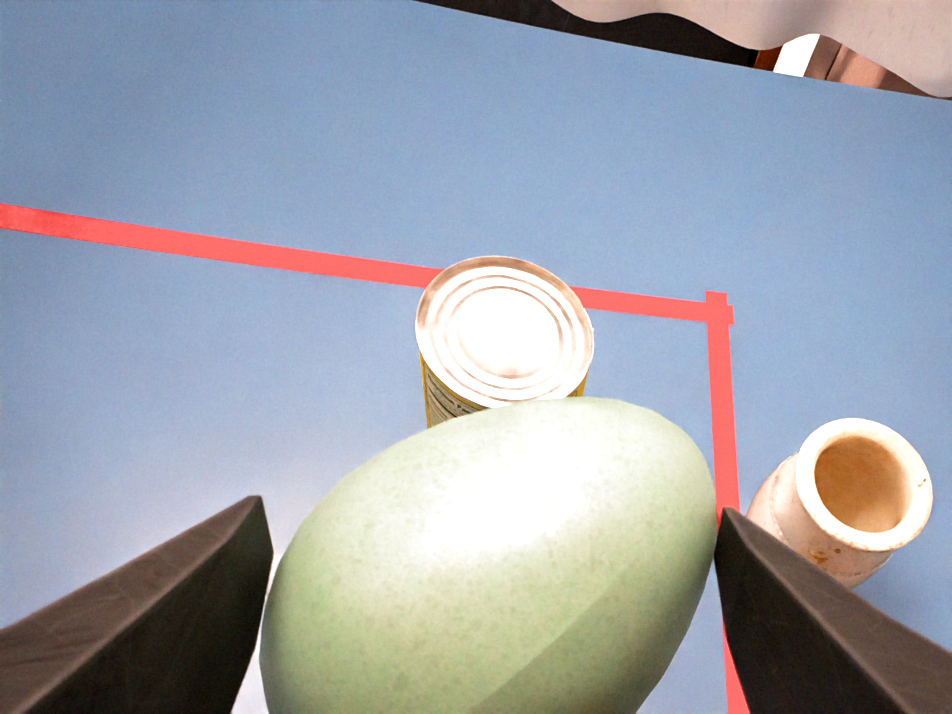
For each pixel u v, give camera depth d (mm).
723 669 423
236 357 417
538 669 105
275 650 110
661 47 658
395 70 497
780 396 487
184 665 94
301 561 110
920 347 524
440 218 472
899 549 472
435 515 105
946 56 575
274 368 420
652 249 500
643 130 528
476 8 624
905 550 472
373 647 102
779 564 110
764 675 114
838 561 369
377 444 419
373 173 471
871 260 538
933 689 86
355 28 500
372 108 485
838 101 577
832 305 519
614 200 505
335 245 451
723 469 462
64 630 81
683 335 485
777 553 114
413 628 101
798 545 372
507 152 498
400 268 455
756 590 113
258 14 486
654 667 120
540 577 104
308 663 106
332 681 104
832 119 570
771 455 472
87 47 454
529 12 628
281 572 113
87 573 369
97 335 405
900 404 506
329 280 443
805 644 101
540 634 104
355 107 482
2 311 398
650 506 114
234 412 408
